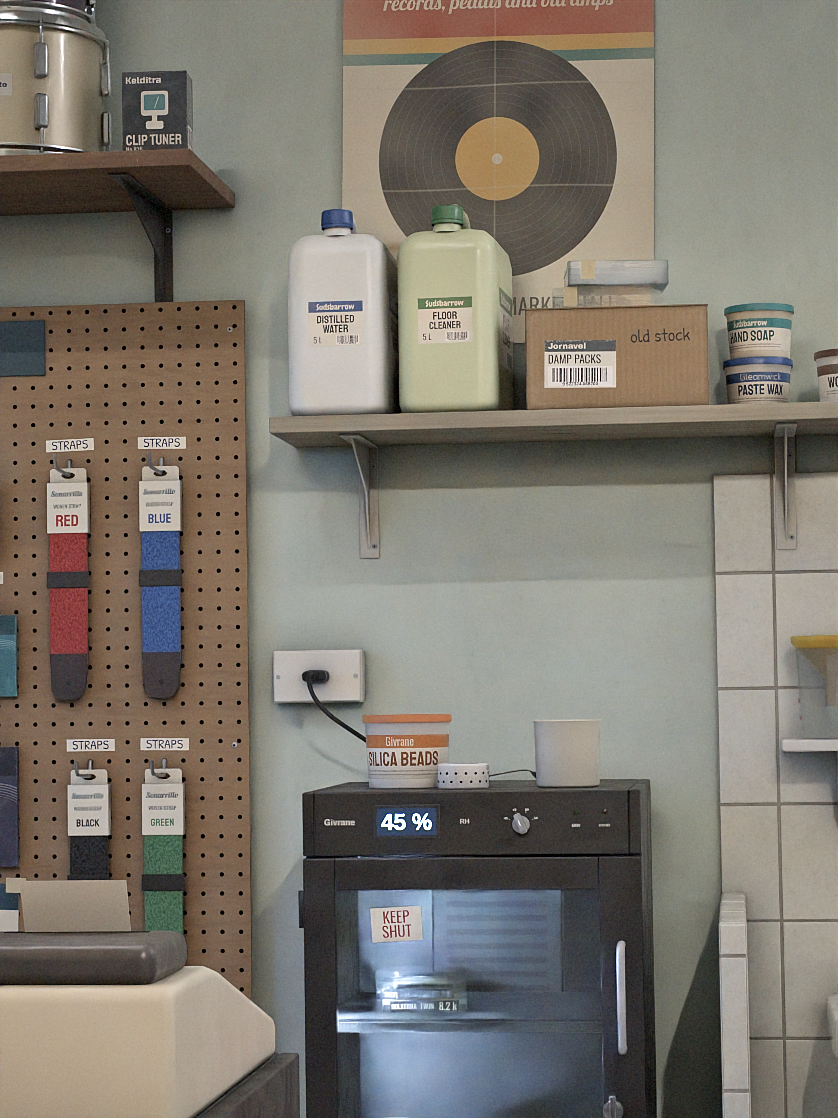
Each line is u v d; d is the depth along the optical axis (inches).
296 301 133.54
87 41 135.72
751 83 139.28
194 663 140.42
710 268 139.05
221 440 140.85
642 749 138.23
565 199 140.09
